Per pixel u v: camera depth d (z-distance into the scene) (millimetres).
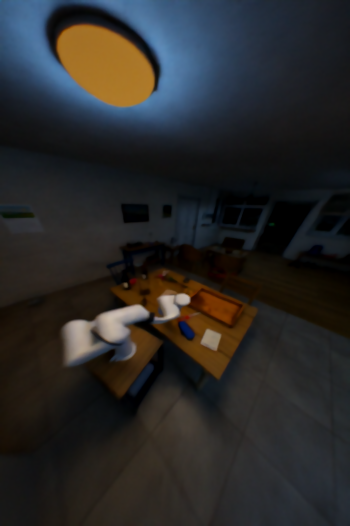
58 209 1846
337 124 810
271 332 1713
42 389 1116
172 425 961
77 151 1429
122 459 826
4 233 1619
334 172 1820
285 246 5685
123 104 619
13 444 862
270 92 606
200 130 935
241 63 488
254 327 1775
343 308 2188
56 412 998
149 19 382
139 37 424
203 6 353
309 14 359
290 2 340
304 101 648
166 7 357
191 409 1040
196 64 498
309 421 1004
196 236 4447
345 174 1896
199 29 399
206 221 4433
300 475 799
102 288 2446
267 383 1213
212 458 841
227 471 802
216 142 1101
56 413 994
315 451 881
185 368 1299
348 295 2533
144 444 881
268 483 772
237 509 702
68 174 1753
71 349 417
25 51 478
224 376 1250
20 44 457
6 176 1443
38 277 2052
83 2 354
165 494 732
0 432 904
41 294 2172
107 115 813
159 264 3510
